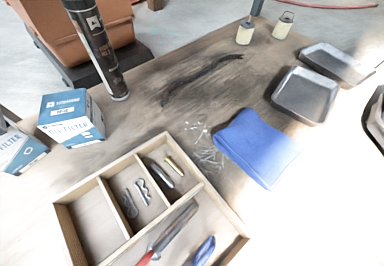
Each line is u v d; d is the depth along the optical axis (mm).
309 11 1458
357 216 558
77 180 340
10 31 1037
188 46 628
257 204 334
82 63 649
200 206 321
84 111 316
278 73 570
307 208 563
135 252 277
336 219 550
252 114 434
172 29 1159
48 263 268
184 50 613
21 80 814
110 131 408
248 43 655
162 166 360
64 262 270
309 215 552
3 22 1088
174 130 420
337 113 483
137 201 320
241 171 370
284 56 628
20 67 864
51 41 526
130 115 438
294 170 379
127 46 728
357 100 518
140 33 1108
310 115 469
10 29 1049
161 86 503
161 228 298
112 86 415
